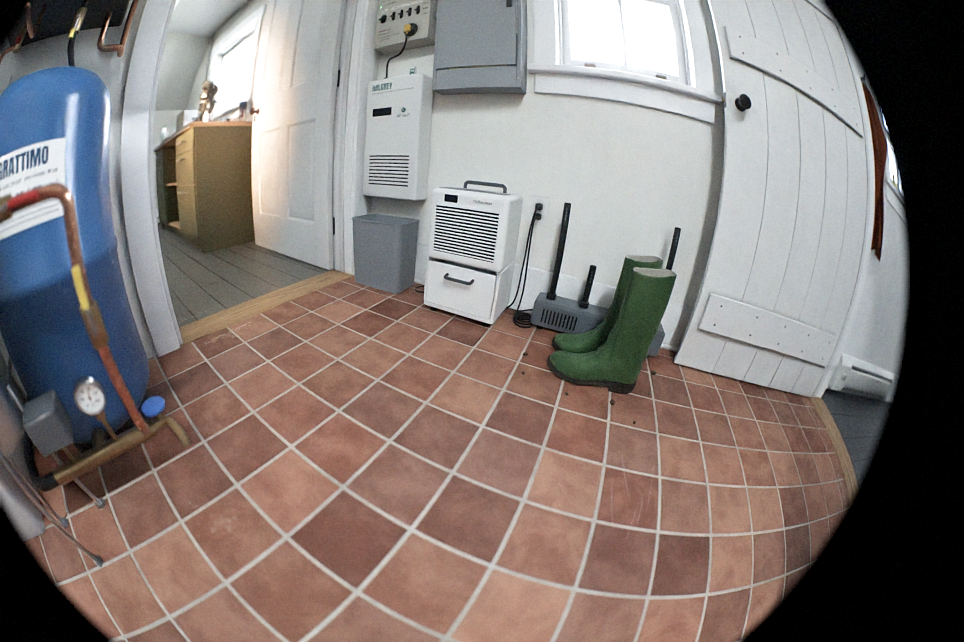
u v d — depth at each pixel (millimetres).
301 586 251
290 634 161
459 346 956
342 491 447
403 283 1340
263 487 416
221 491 377
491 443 583
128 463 329
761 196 511
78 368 255
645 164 839
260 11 1579
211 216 1724
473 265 1032
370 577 292
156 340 681
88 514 151
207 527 294
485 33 891
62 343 225
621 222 946
